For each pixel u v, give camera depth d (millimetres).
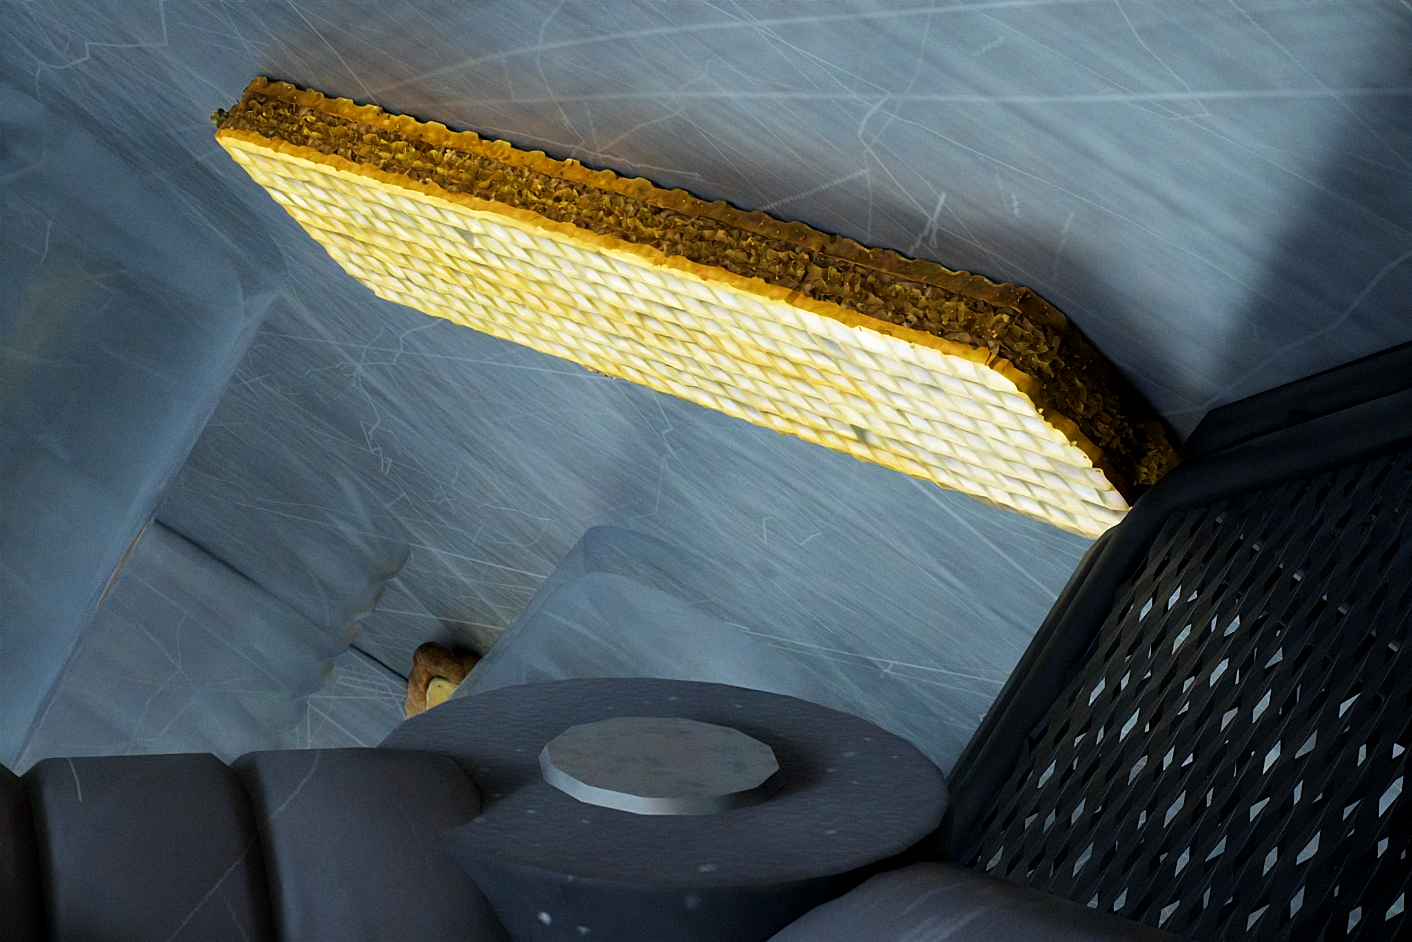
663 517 386
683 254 276
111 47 344
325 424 450
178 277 422
